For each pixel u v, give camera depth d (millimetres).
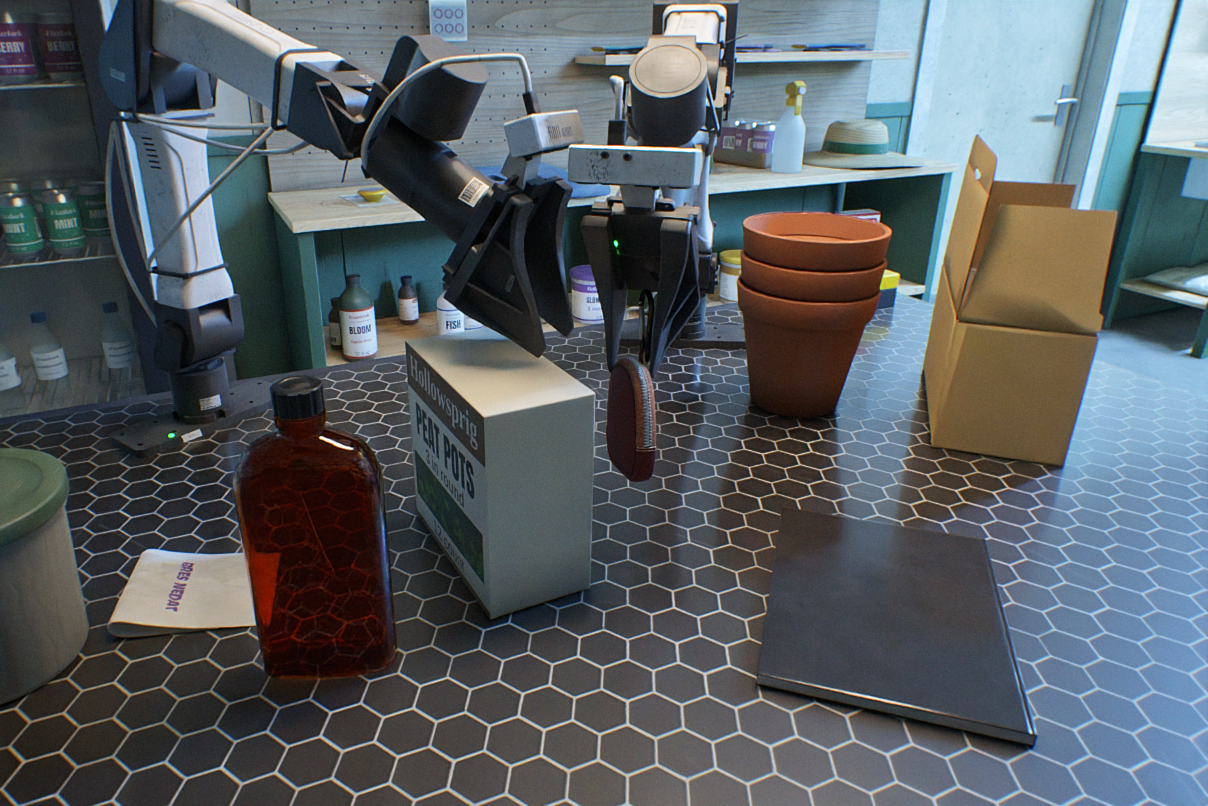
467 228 631
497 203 648
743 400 999
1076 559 690
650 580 673
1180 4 3277
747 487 808
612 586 666
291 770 501
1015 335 809
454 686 565
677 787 487
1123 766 495
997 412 841
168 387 1762
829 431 919
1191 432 905
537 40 2301
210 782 493
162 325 875
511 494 596
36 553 541
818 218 975
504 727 531
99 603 651
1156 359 3427
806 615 614
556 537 628
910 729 524
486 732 527
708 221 1088
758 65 2604
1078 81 3373
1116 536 721
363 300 2043
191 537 737
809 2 2595
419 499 751
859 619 609
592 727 530
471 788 488
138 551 717
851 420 944
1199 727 521
